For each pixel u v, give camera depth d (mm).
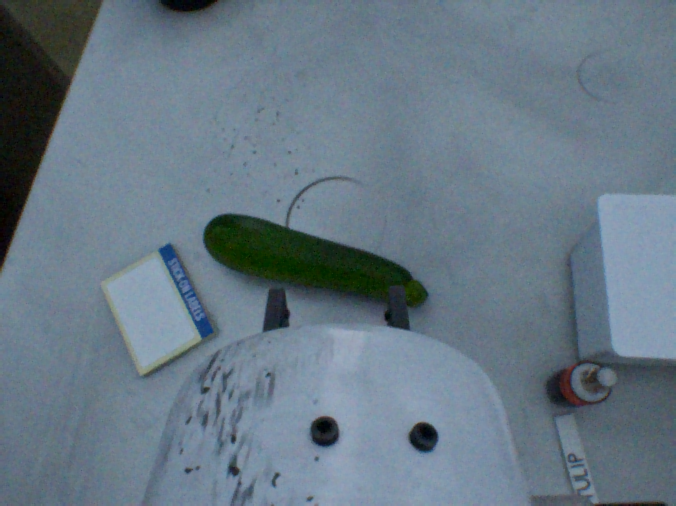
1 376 492
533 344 457
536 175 509
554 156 514
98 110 583
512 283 477
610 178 501
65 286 517
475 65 557
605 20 561
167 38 608
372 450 87
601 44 551
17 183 886
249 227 462
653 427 426
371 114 549
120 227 532
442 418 95
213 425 96
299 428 90
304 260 456
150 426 464
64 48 1587
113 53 609
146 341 481
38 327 505
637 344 353
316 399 95
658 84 530
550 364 450
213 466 89
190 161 550
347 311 482
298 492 81
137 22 621
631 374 441
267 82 574
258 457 87
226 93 575
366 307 482
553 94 537
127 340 483
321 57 579
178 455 96
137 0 633
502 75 550
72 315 506
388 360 102
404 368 101
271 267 459
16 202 891
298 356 103
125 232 530
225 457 90
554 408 438
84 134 575
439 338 466
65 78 956
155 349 478
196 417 101
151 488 97
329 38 586
